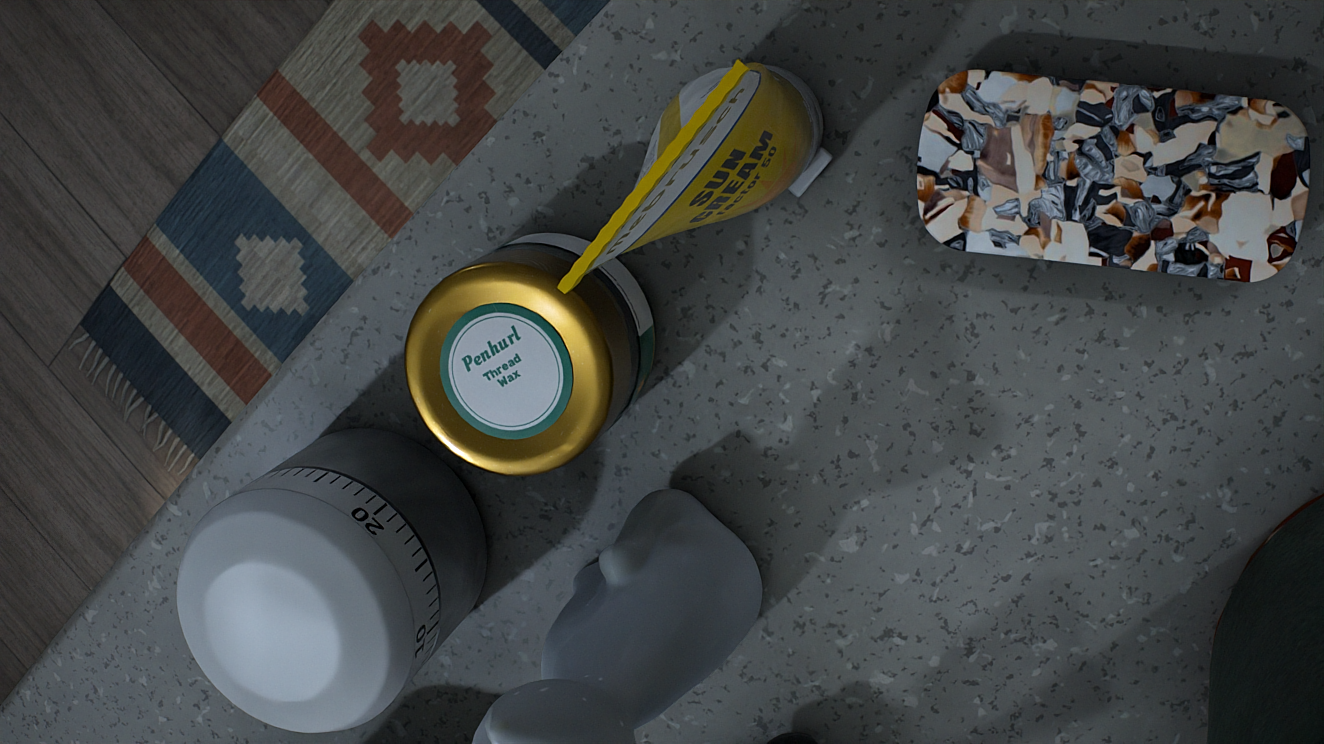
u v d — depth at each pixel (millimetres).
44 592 1580
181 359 1426
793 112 245
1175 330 287
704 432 321
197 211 1372
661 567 296
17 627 1611
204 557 294
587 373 281
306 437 350
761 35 292
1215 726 252
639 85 302
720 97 192
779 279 306
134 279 1415
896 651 324
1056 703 317
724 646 299
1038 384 298
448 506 326
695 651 289
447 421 293
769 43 292
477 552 334
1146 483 297
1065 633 312
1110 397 294
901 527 315
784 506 321
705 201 232
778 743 324
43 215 1430
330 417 346
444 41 1254
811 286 305
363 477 310
